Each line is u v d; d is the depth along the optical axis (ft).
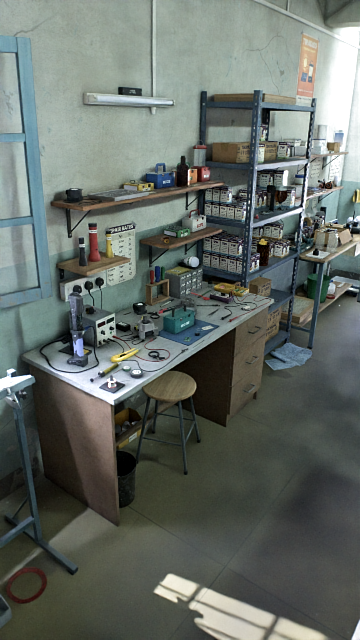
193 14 8.421
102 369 6.812
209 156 10.015
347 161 17.077
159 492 7.897
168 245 8.474
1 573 6.369
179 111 8.823
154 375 6.714
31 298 6.674
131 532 7.102
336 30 13.762
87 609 5.920
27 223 6.273
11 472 7.678
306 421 9.835
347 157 17.030
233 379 9.143
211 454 8.828
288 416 9.998
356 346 13.164
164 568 6.520
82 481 7.395
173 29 8.103
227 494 7.874
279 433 9.447
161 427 9.587
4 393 4.819
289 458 8.739
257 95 8.505
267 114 11.605
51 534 7.028
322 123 14.620
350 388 11.075
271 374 11.653
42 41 6.132
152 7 7.524
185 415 9.990
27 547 6.792
